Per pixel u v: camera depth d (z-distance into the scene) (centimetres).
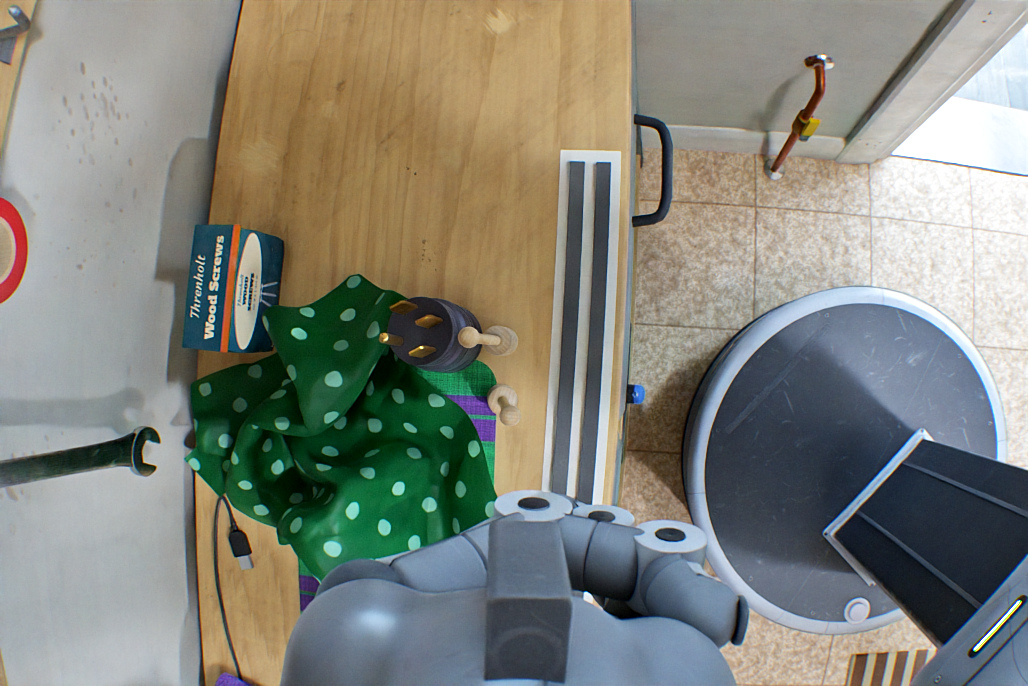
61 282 42.8
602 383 49.3
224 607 56.5
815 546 104.1
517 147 51.0
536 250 50.6
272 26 56.0
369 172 53.6
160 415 55.2
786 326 105.9
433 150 52.4
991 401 97.1
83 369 45.7
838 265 127.9
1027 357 117.4
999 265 119.1
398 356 45.2
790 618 104.8
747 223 132.2
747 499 107.0
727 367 108.4
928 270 123.2
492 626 11.1
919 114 95.1
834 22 74.4
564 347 49.5
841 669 125.8
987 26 61.5
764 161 131.3
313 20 55.1
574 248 49.4
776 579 105.5
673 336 135.5
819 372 104.6
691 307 134.7
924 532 75.4
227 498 56.3
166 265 54.8
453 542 17.7
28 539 39.7
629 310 62.9
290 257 55.0
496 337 47.2
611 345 49.2
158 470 55.0
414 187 52.7
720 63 93.9
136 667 50.4
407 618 13.7
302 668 13.4
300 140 55.0
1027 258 117.3
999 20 59.3
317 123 54.7
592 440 49.0
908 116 96.5
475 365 51.4
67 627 42.8
